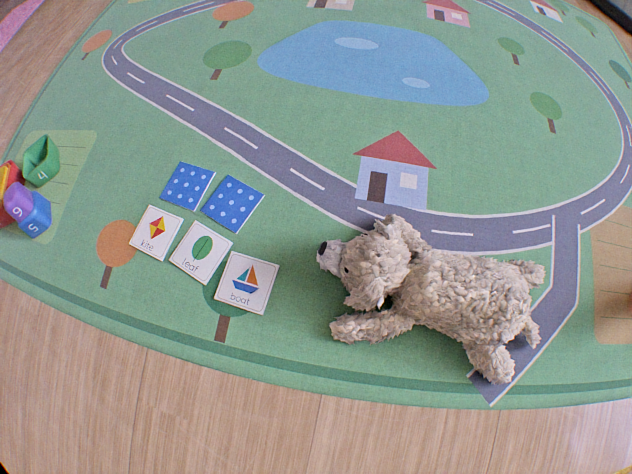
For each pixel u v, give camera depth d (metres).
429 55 0.509
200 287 0.373
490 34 0.544
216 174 0.427
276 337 0.353
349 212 0.404
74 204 0.417
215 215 0.403
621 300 0.350
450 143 0.441
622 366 0.315
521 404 0.315
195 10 0.581
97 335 0.353
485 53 0.519
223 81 0.490
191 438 0.312
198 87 0.488
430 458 0.302
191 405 0.327
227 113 0.464
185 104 0.475
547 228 0.393
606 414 0.296
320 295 0.369
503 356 0.310
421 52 0.512
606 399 0.303
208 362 0.343
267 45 0.520
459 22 0.554
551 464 0.282
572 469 0.273
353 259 0.311
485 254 0.383
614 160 0.438
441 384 0.330
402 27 0.539
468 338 0.307
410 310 0.317
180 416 0.321
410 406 0.326
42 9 0.745
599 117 0.474
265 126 0.453
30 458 0.272
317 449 0.311
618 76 0.533
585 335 0.338
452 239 0.390
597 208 0.404
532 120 0.461
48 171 0.417
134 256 0.387
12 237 0.399
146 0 0.625
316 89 0.477
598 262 0.373
